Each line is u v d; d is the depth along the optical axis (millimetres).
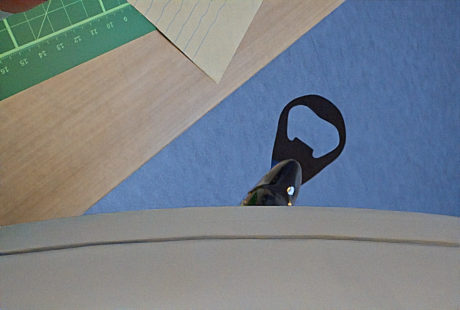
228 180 1267
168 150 1156
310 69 1404
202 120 1204
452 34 1814
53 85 259
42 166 259
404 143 1699
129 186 1105
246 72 333
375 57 1568
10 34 242
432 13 1729
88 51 266
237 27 323
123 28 276
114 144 282
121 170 286
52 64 255
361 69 1533
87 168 274
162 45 294
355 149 1550
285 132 223
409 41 1665
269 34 342
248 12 326
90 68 270
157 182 1146
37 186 258
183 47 300
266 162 1337
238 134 1273
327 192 1491
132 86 285
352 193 1560
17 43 244
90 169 275
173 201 1176
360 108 1547
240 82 330
